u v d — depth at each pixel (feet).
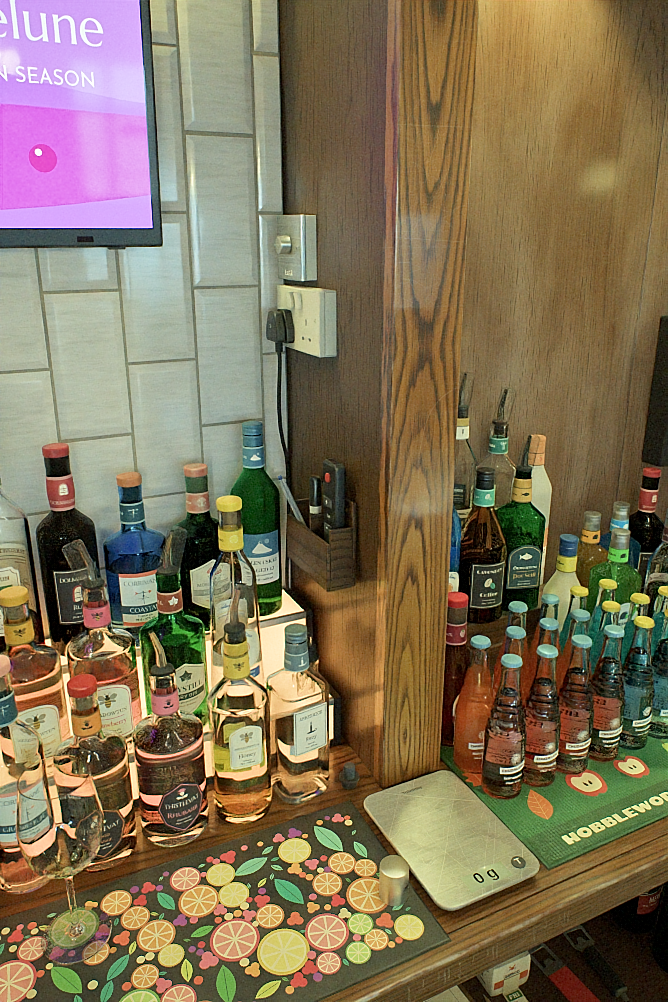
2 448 3.414
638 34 4.249
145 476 3.746
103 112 3.039
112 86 3.021
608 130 4.348
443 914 2.948
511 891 3.050
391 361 2.957
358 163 2.980
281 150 3.600
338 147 3.104
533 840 3.302
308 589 4.105
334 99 3.076
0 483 3.268
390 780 3.614
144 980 2.682
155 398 3.652
